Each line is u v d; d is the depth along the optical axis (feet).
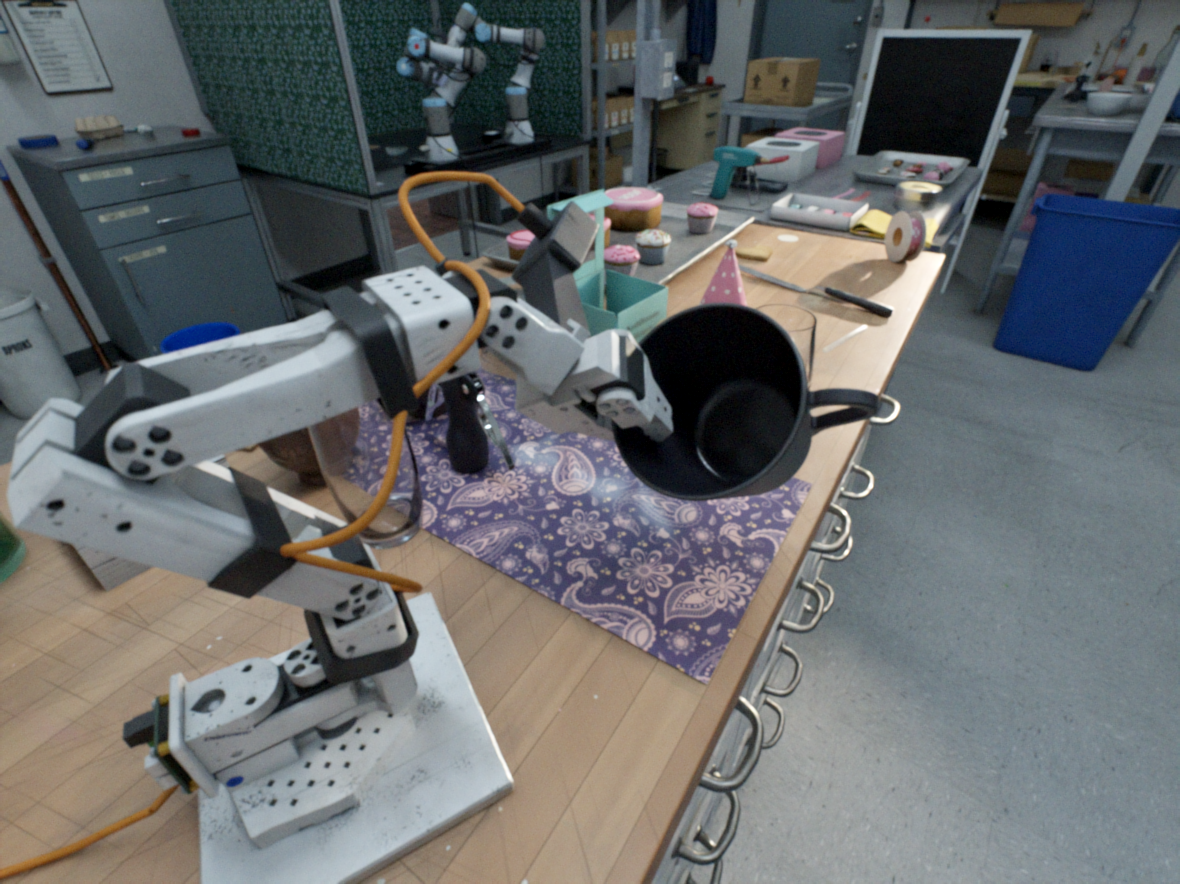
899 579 5.282
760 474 1.014
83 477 0.619
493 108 10.440
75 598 1.477
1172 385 7.894
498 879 0.988
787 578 1.503
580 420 1.097
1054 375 8.143
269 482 1.834
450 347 0.791
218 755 0.954
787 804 3.802
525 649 1.343
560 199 15.668
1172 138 7.731
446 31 10.271
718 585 1.478
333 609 0.890
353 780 1.039
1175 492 6.174
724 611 1.414
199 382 0.768
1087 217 7.335
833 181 5.168
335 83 6.215
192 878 0.994
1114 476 6.394
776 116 9.743
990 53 9.148
